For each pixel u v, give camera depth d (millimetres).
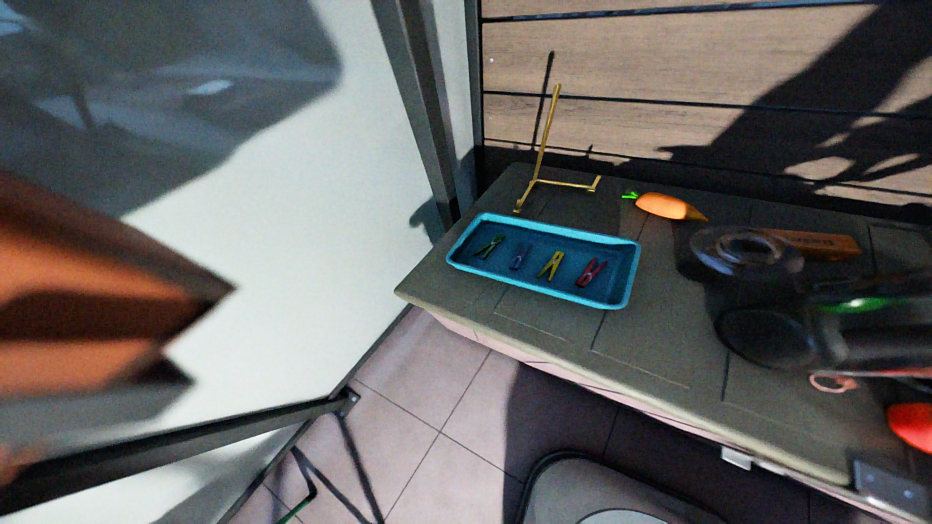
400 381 802
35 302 80
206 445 398
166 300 110
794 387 273
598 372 307
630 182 497
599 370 308
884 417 251
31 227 74
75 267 83
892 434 244
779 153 406
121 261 93
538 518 486
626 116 452
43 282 79
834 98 329
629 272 342
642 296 355
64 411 82
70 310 87
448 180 509
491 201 513
